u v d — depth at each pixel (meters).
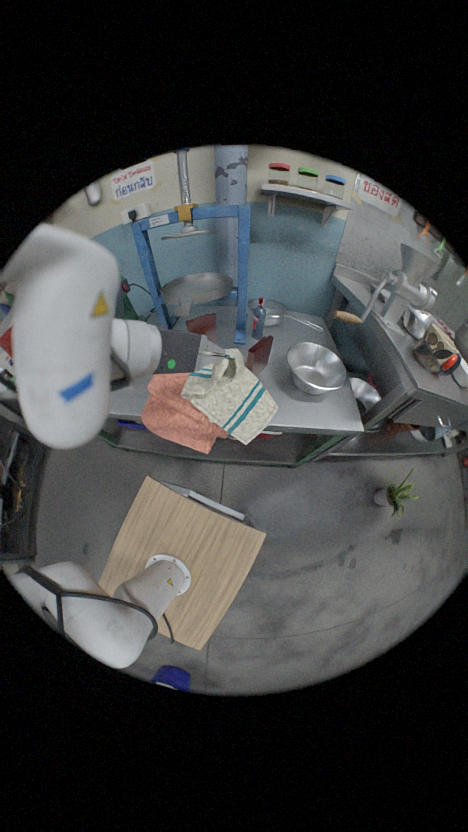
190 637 0.213
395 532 0.715
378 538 0.720
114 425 1.096
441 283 0.289
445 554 0.482
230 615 0.564
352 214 0.261
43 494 0.797
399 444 0.809
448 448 0.763
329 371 0.463
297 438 1.056
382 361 0.432
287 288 0.674
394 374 0.381
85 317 0.061
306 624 0.499
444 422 0.351
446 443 0.757
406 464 0.933
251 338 0.568
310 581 0.650
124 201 0.236
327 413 0.432
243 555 0.343
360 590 0.564
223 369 0.339
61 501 0.802
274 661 0.350
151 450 0.876
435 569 0.451
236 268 0.534
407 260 0.167
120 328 0.140
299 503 0.875
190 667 0.311
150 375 0.494
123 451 1.009
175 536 0.361
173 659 0.339
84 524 0.756
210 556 0.340
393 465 0.940
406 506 0.786
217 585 0.303
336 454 0.804
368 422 0.457
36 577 0.054
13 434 0.583
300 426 0.415
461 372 0.230
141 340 0.160
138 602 0.138
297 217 0.350
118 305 0.413
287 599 0.606
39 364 0.050
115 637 0.060
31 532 0.613
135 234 0.249
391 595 0.478
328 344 0.570
